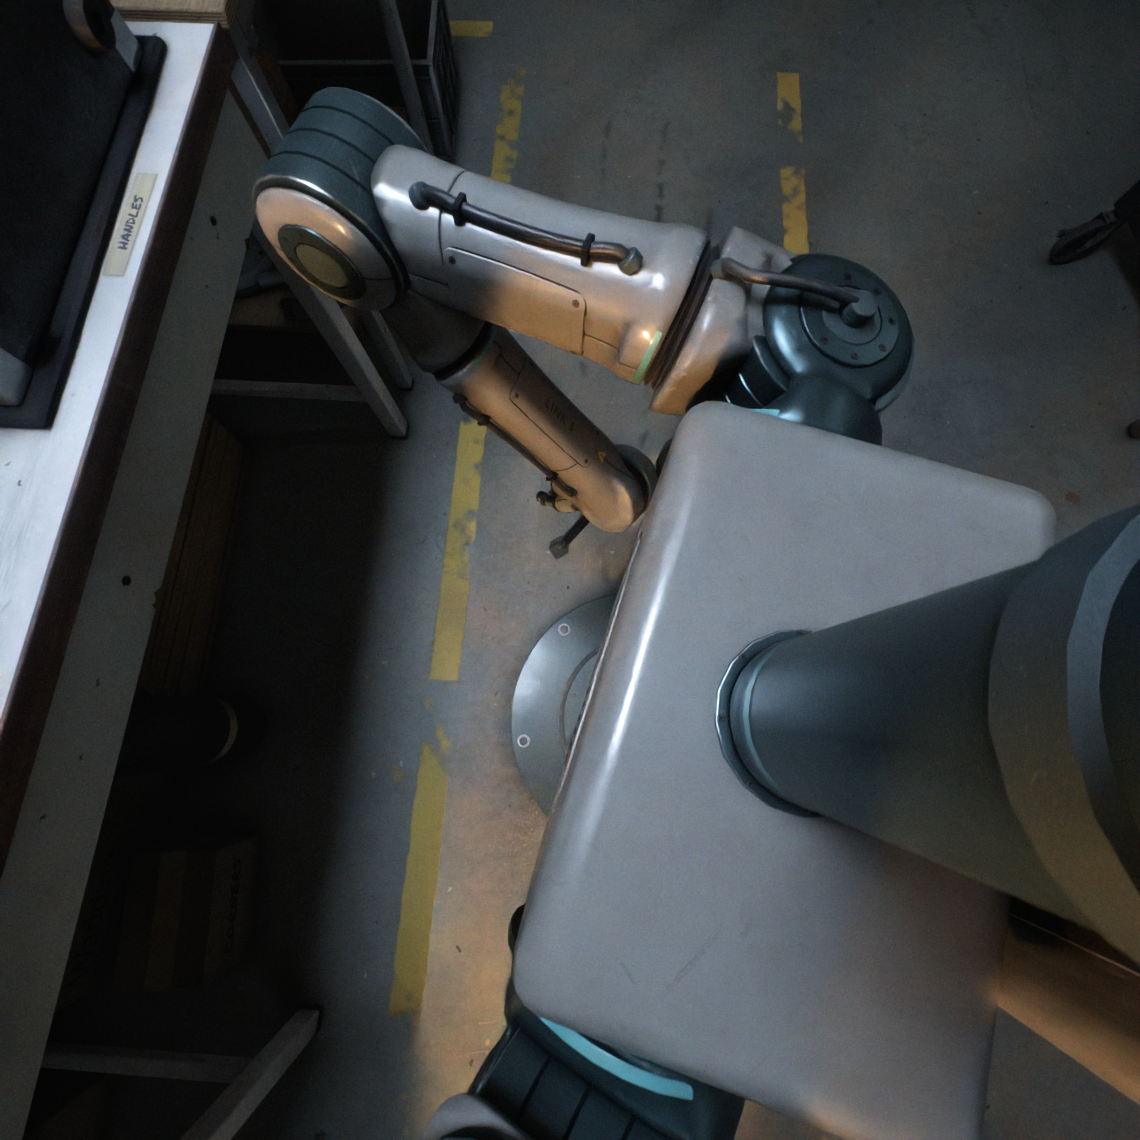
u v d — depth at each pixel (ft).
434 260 1.016
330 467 4.345
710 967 0.610
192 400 1.938
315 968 3.486
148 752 2.822
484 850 3.644
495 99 5.281
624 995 0.604
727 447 0.766
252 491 4.302
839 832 0.642
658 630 0.704
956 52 5.360
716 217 4.903
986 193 4.933
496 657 3.958
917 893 0.625
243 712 3.662
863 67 5.326
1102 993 0.602
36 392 1.505
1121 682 0.190
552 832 0.686
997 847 0.262
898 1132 0.573
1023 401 4.415
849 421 0.870
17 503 1.467
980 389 4.446
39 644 1.399
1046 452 4.302
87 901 3.134
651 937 0.618
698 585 0.718
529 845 3.648
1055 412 4.387
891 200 4.926
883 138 5.104
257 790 3.754
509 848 3.645
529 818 3.689
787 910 0.623
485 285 1.025
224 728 3.411
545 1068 0.760
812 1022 0.596
